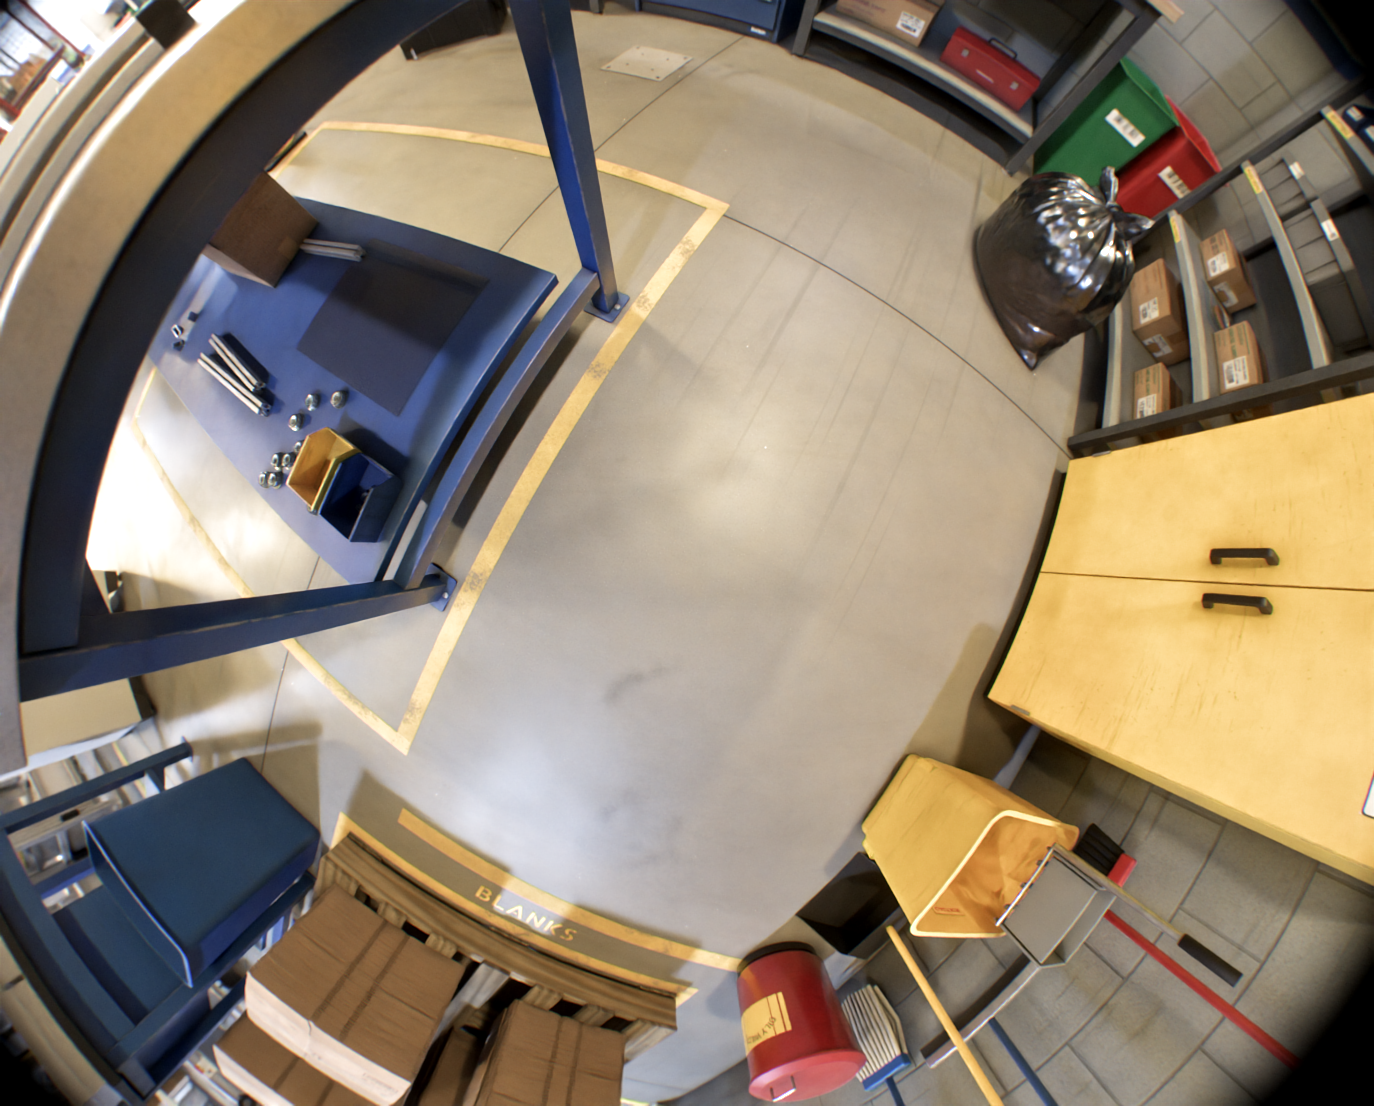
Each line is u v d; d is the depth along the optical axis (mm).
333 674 834
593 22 1005
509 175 927
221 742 807
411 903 712
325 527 640
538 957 746
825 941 784
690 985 772
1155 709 353
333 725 824
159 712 804
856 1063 380
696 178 925
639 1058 733
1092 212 502
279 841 658
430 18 148
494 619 848
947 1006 463
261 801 722
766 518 865
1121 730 400
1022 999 337
